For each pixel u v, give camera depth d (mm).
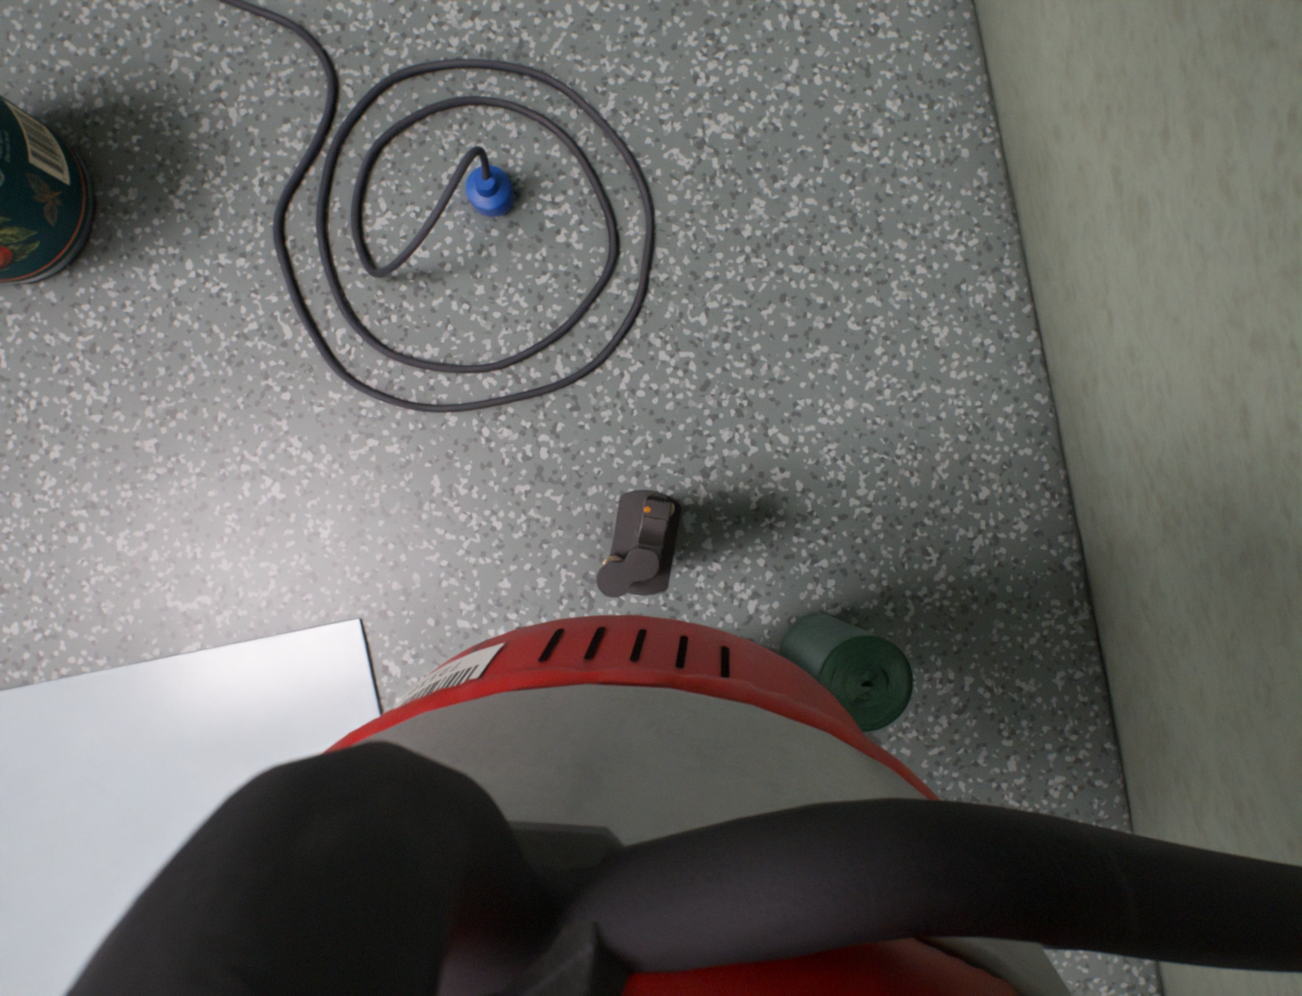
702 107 294
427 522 293
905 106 296
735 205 295
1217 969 270
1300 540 200
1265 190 189
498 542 294
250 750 290
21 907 288
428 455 292
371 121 290
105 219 287
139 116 287
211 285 289
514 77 292
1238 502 218
